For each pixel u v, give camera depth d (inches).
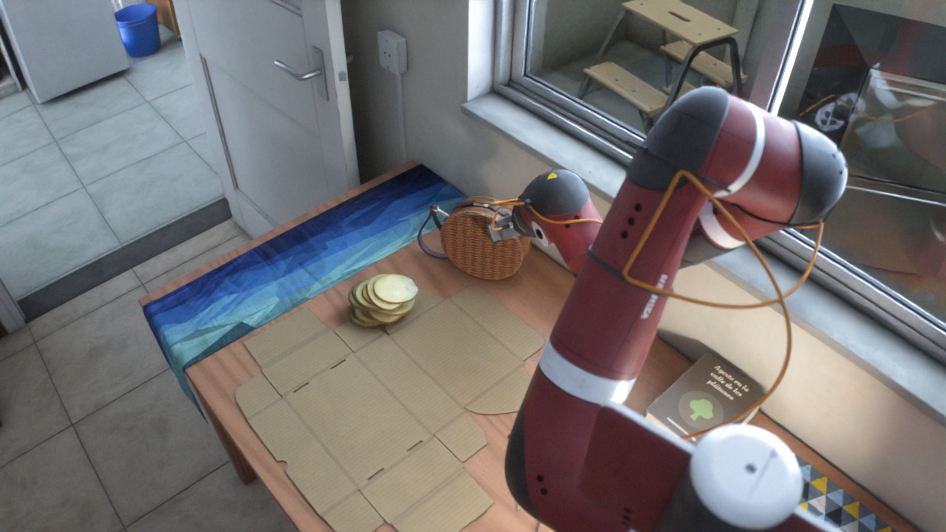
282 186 84.45
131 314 92.54
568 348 27.62
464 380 49.10
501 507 42.15
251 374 49.19
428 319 53.23
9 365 85.19
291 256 58.22
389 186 65.41
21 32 121.43
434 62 58.51
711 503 17.28
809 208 26.88
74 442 77.27
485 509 41.92
